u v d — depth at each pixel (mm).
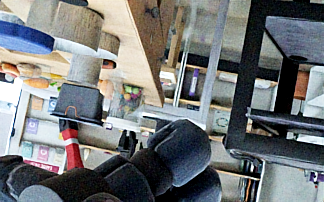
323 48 1811
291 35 1737
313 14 1515
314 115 4903
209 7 4025
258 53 1552
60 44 1039
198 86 6054
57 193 126
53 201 127
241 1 3729
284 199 5892
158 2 1799
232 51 5329
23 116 6093
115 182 157
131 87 1880
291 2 1545
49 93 2548
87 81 1298
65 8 916
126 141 2391
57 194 126
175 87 6062
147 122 6028
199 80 6061
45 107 6066
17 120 6090
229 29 4531
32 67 1879
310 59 2003
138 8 994
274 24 1656
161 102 2292
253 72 1548
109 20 1002
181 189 176
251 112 1489
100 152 6007
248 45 1567
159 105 2414
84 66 1298
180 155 163
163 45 2311
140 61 1377
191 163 166
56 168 5983
